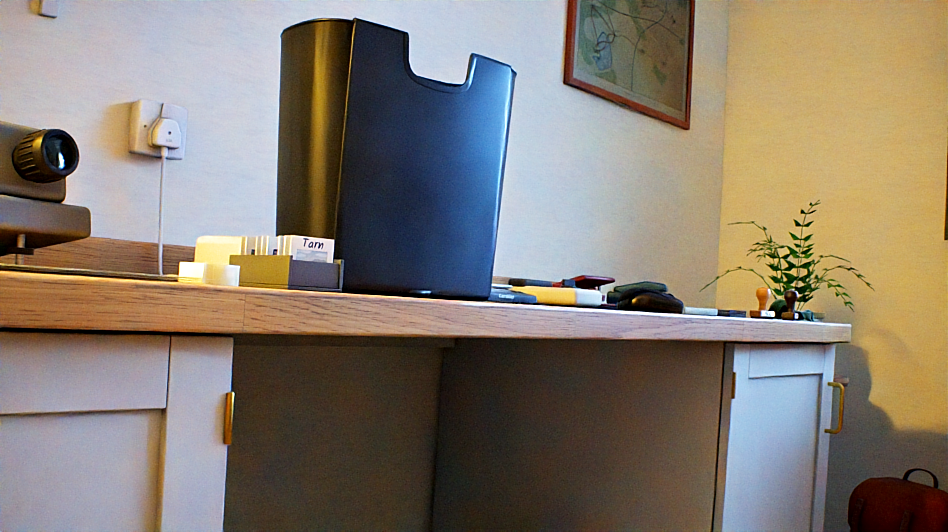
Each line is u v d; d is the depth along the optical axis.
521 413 1.724
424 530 1.869
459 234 1.082
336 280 0.892
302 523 1.631
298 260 0.862
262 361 1.559
